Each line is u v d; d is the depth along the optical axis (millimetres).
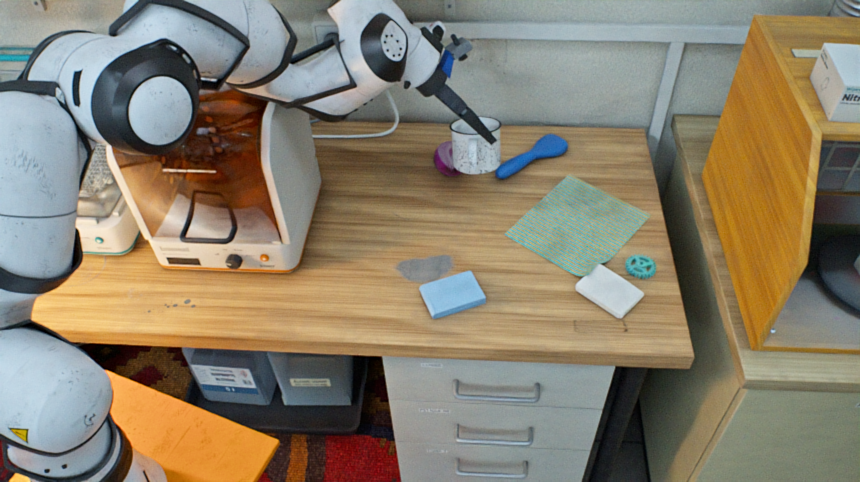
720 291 1120
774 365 1013
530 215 1271
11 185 636
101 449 834
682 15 1289
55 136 655
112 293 1162
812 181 868
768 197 989
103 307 1141
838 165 1118
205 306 1139
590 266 1177
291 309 1131
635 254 1190
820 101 900
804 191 876
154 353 1956
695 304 1315
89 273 1194
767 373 1004
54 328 1112
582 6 1289
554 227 1249
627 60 1366
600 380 1189
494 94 1445
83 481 830
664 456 1494
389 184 1340
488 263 1193
